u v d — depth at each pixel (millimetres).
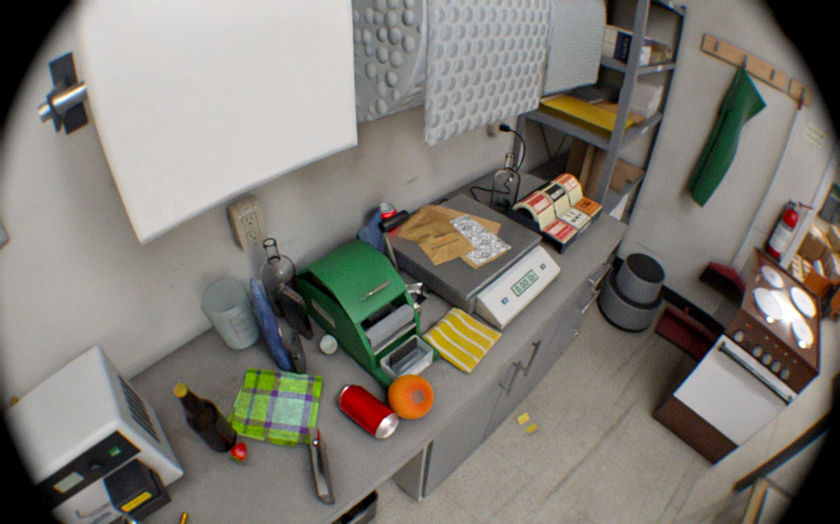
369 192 1160
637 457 1525
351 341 851
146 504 488
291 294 865
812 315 1049
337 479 688
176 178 341
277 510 624
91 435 428
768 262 1329
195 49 282
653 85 1580
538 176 1838
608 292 2124
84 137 491
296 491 660
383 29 455
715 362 1272
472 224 1172
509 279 1030
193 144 337
